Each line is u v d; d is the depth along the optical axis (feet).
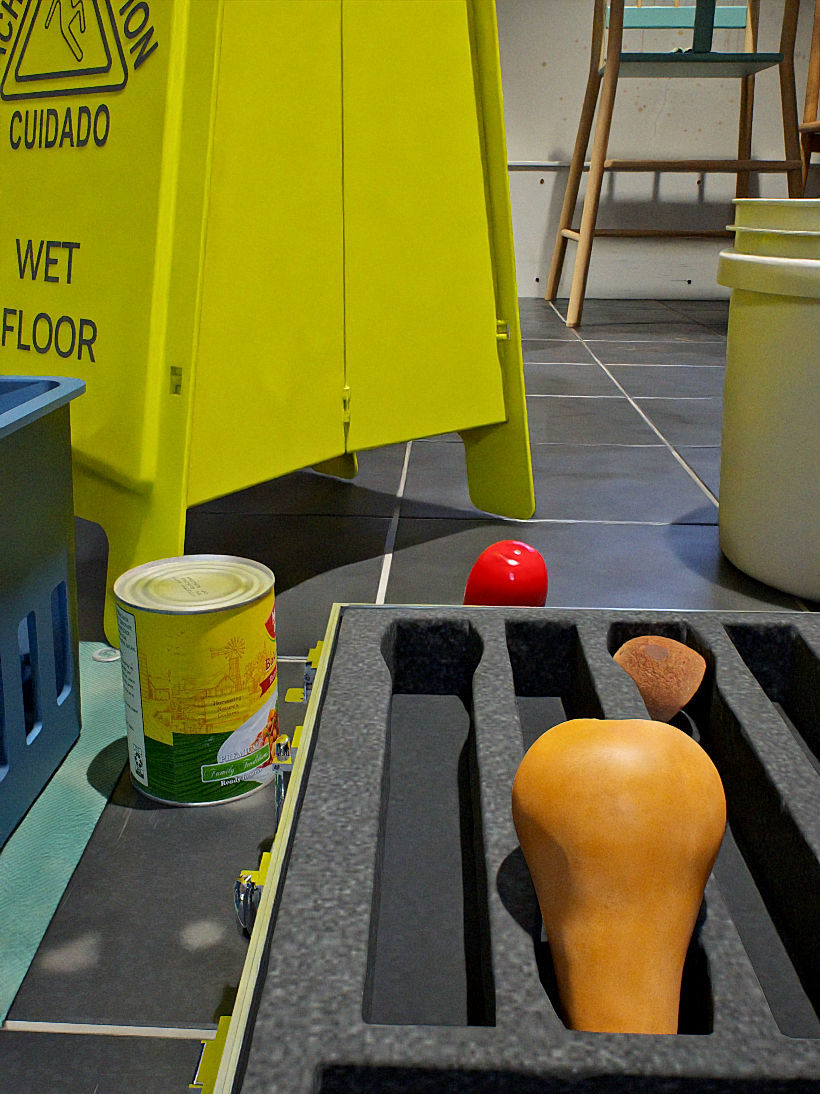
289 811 1.284
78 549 2.781
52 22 2.100
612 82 7.376
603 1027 1.010
